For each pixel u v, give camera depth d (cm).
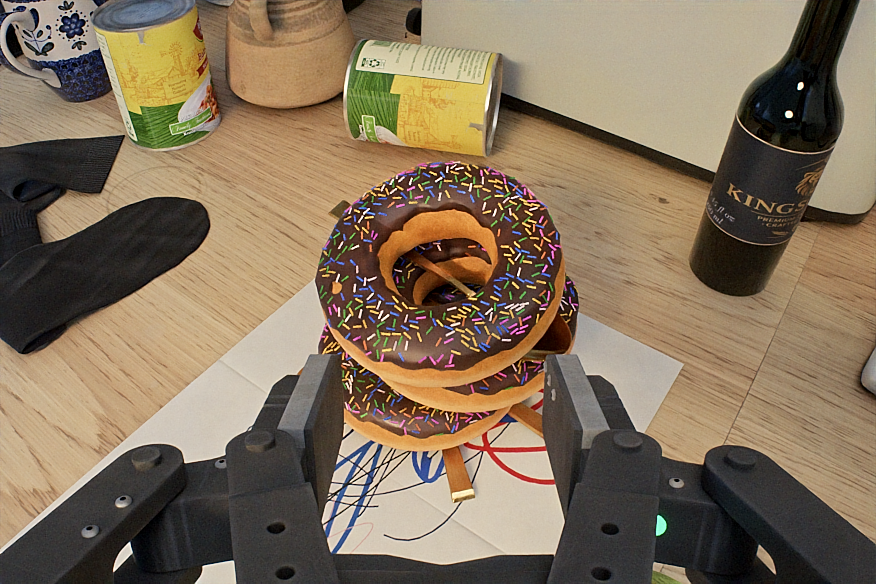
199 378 36.4
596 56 47.6
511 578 8.8
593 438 12.5
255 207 46.7
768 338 38.8
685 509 11.0
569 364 15.1
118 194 47.8
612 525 8.9
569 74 49.8
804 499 10.1
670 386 36.3
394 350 25.7
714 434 34.2
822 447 33.6
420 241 30.7
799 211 36.4
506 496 31.8
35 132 53.8
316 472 12.8
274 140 52.5
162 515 10.9
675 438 34.1
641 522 8.9
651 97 47.0
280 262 42.9
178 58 47.3
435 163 30.5
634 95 47.7
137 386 36.0
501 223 28.4
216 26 67.3
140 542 11.0
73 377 36.3
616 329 39.2
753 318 39.9
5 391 35.5
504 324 25.8
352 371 32.2
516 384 28.6
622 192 48.3
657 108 47.2
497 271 27.2
